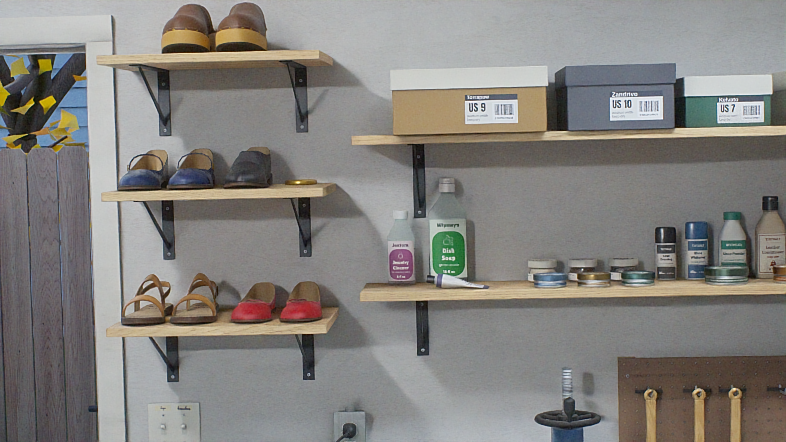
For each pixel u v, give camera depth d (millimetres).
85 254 7090
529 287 3087
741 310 3223
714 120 2904
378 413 3274
